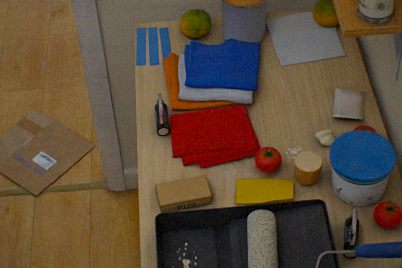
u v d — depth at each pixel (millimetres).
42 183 2848
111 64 2441
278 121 1915
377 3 1576
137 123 1931
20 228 2722
